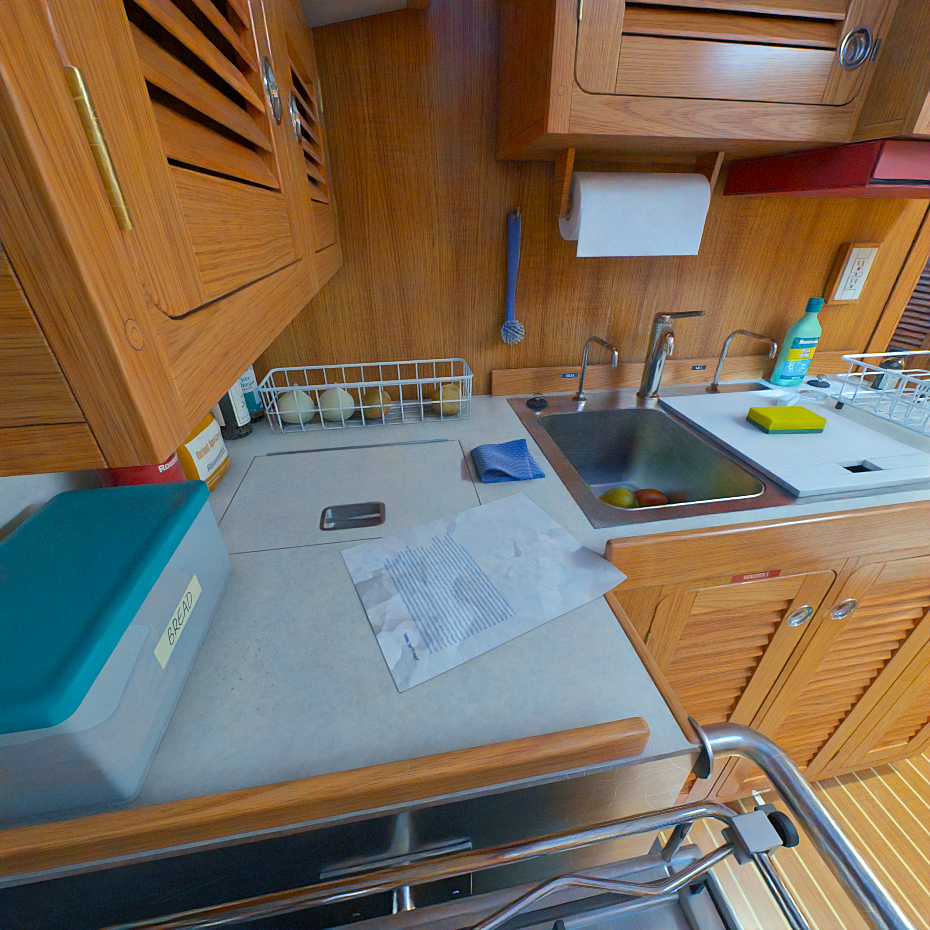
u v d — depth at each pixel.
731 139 0.585
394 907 0.336
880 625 0.722
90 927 0.315
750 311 1.035
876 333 1.118
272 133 0.358
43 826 0.268
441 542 0.558
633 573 0.528
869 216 0.967
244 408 0.817
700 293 0.991
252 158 0.330
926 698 0.899
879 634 0.738
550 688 0.384
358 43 0.686
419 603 0.469
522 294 0.926
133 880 0.290
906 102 0.536
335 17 0.653
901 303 1.085
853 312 1.084
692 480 0.837
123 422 0.143
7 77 0.100
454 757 0.303
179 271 0.176
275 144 0.362
